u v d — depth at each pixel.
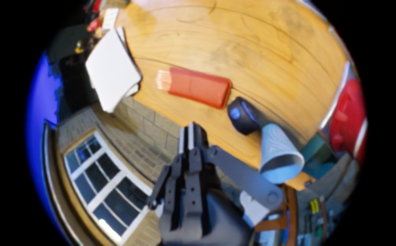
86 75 2.590
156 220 1.063
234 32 0.117
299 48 0.071
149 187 1.441
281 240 0.711
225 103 0.199
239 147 0.249
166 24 0.145
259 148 0.223
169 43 0.175
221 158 0.061
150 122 1.643
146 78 0.259
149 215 1.082
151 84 0.263
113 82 0.248
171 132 1.522
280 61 0.109
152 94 0.283
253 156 0.243
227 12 0.093
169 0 0.095
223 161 0.059
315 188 0.739
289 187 0.808
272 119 0.174
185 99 0.244
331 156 0.094
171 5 0.106
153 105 0.306
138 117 1.749
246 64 0.145
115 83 0.251
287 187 0.843
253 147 0.229
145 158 1.843
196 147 0.082
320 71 0.063
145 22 0.150
